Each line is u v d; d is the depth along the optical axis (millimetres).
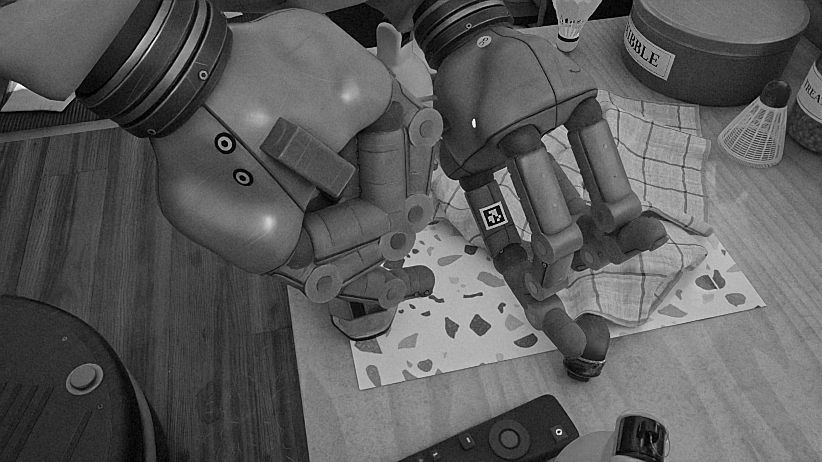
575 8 744
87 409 846
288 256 267
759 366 511
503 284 563
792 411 485
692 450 464
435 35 389
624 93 754
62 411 844
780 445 467
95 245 1384
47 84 207
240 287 1309
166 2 223
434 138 298
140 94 226
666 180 651
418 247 592
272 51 254
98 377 875
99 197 1482
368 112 265
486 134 356
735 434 473
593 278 529
